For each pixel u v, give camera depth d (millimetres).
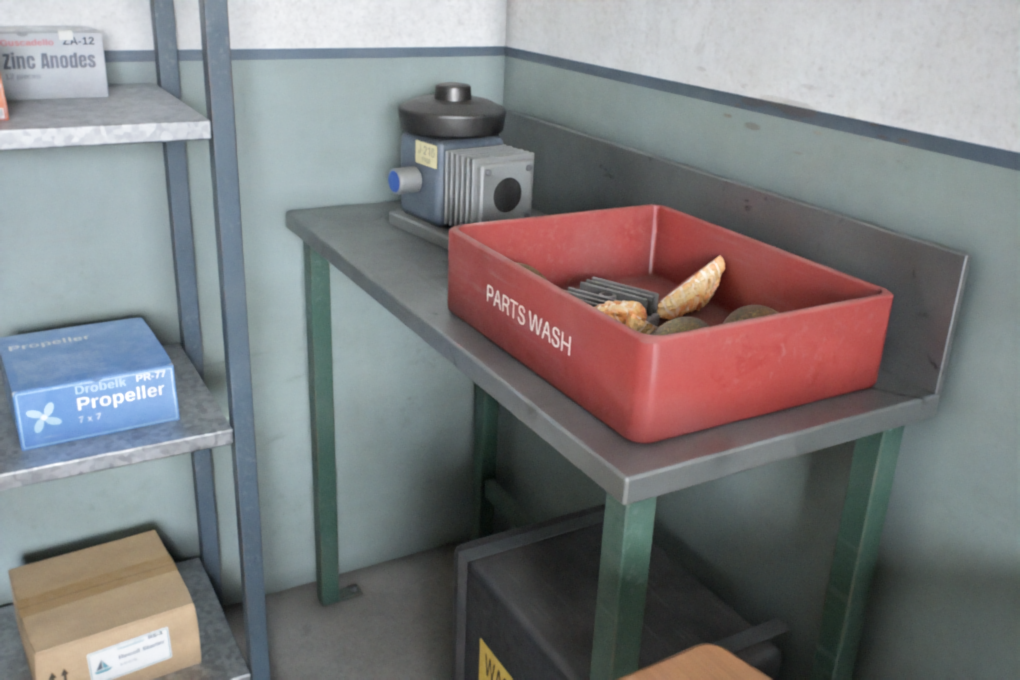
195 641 1537
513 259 1261
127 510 1735
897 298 1079
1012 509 1020
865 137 1114
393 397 1935
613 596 948
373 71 1685
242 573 1483
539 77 1706
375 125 1721
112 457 1303
